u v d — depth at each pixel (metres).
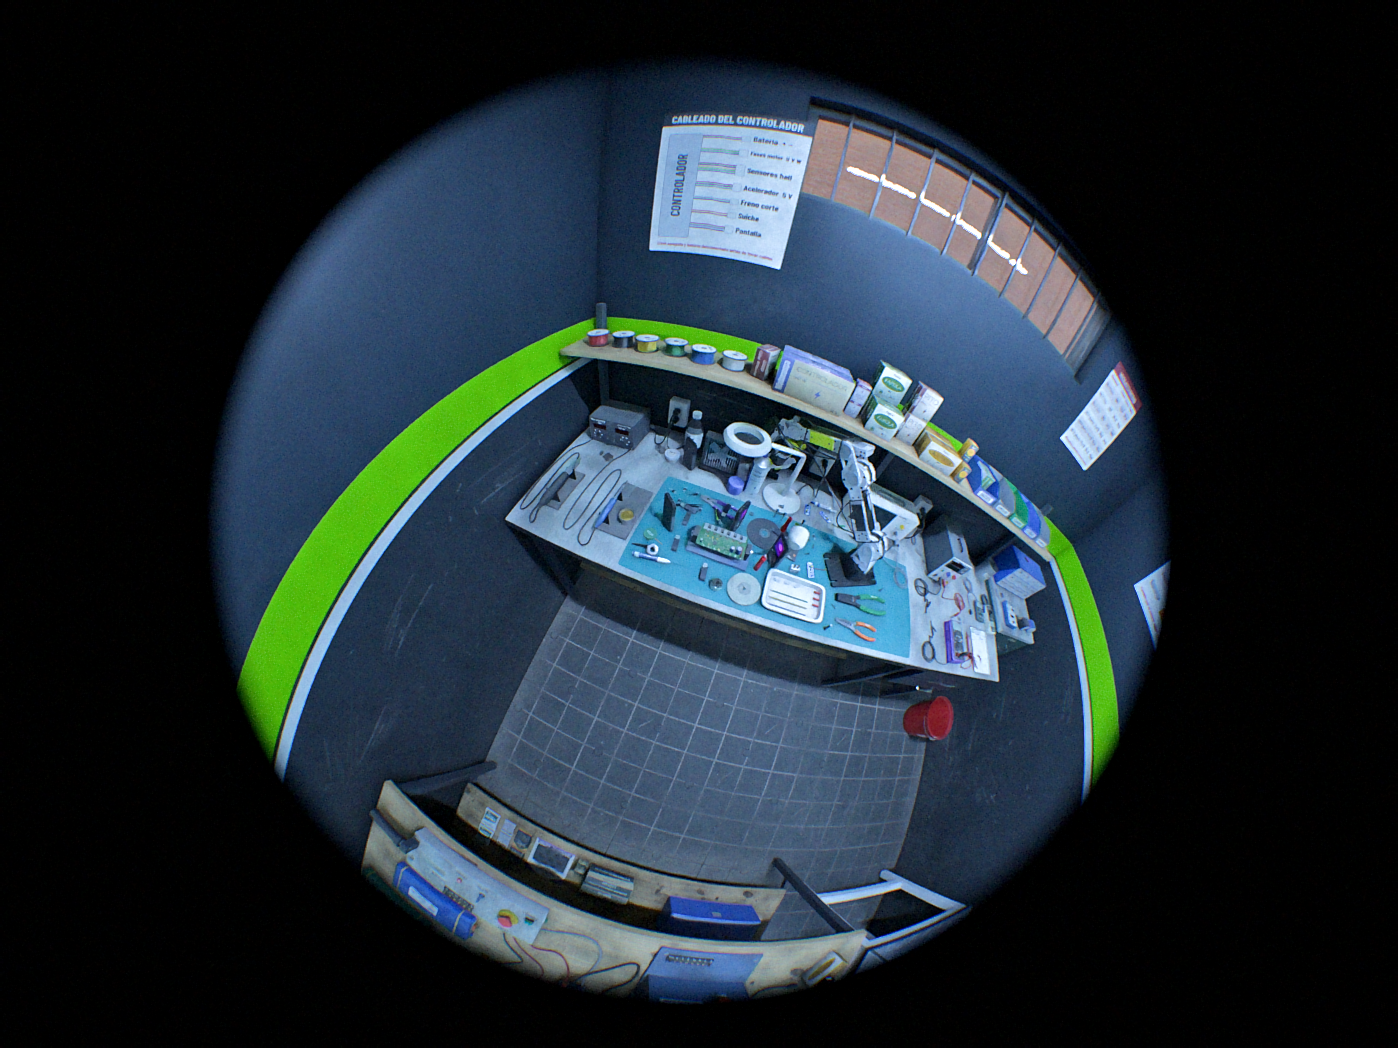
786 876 0.561
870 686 1.374
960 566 0.755
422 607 0.532
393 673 0.417
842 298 0.543
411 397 0.354
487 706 0.902
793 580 0.802
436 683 0.592
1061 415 0.340
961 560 0.745
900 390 0.568
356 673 0.294
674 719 1.222
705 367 0.701
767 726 1.230
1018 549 0.784
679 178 0.363
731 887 0.526
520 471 0.836
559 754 1.011
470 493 0.642
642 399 1.099
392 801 0.236
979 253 0.232
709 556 0.816
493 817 0.580
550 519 0.834
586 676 1.293
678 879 0.553
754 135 0.208
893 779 0.972
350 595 0.298
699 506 0.932
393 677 0.415
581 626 1.450
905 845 0.622
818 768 1.072
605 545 0.808
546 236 0.412
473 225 0.233
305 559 0.185
